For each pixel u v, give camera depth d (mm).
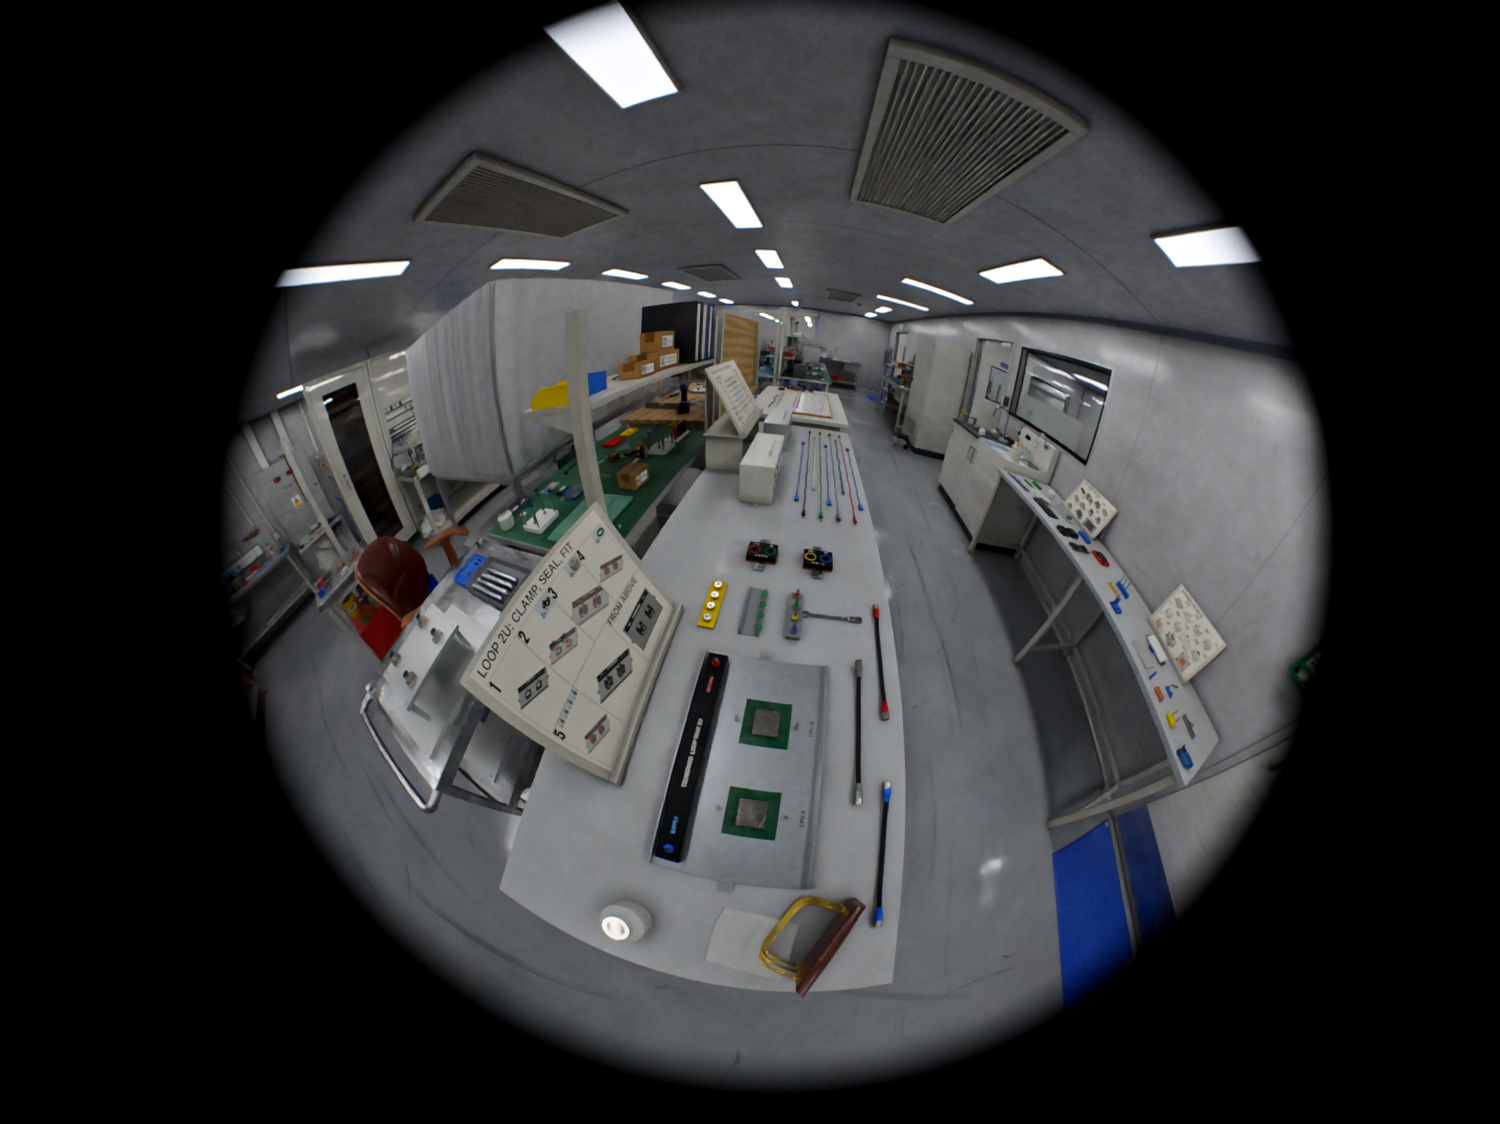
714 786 406
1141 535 864
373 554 450
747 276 3587
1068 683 1244
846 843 321
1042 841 477
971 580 2096
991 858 522
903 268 2062
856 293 4078
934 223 923
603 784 362
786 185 833
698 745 448
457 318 541
